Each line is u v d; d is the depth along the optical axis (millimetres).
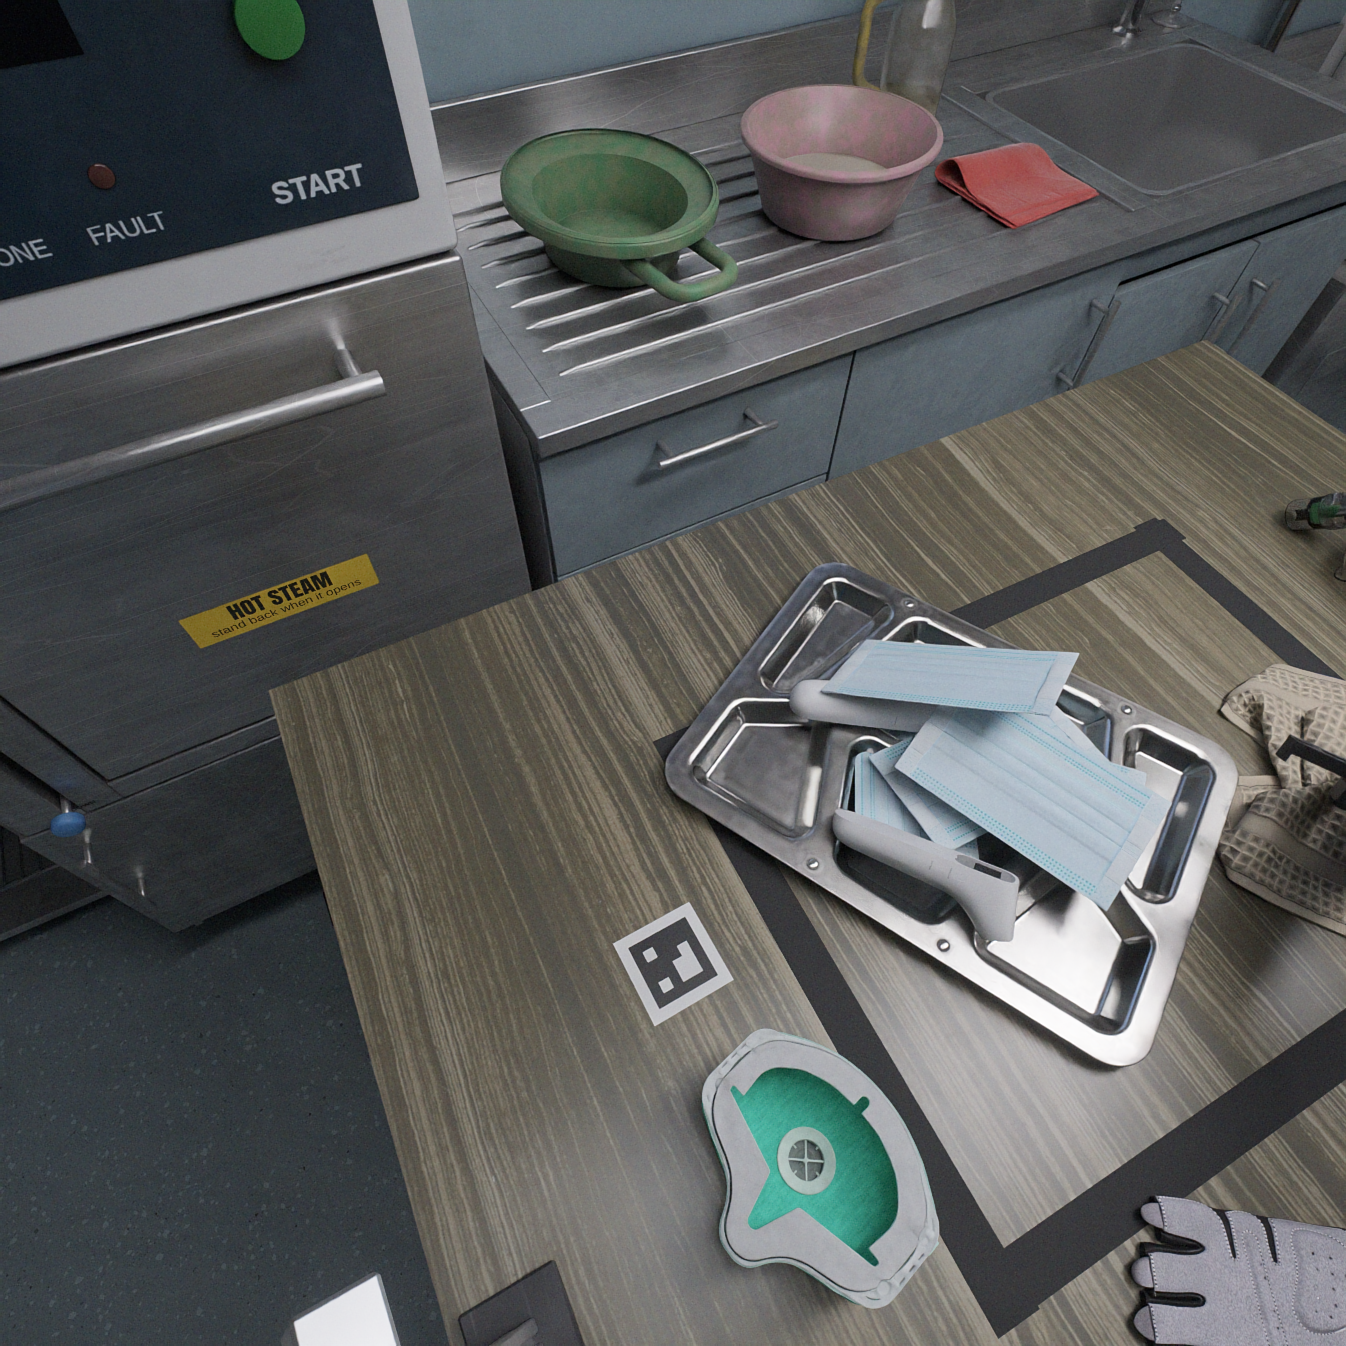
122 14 496
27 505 689
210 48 526
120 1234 1231
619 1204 513
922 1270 494
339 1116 1319
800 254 1117
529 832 652
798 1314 483
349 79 573
